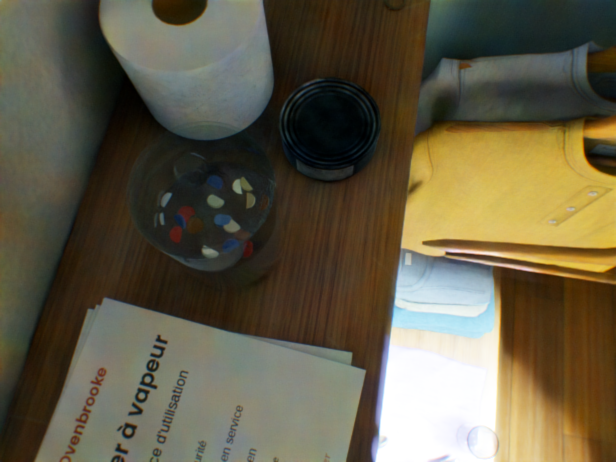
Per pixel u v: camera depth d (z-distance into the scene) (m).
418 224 0.854
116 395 0.357
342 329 0.381
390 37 0.469
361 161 0.400
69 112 0.388
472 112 0.643
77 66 0.390
